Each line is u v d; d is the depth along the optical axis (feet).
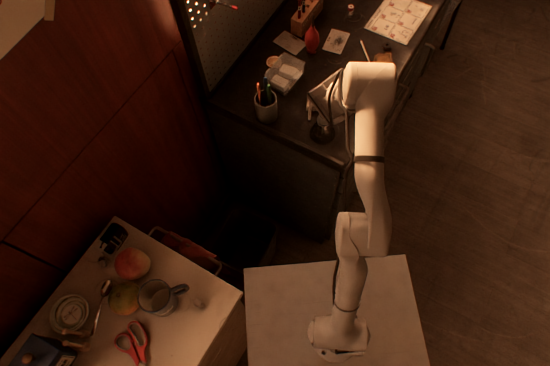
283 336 3.230
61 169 3.090
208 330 3.360
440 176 6.812
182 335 3.352
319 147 3.887
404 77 4.672
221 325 3.374
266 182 5.128
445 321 5.848
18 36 2.299
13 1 2.197
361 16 4.580
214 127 4.581
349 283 2.287
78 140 3.107
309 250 6.365
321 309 3.305
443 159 6.944
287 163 4.354
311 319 3.276
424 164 6.918
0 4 2.143
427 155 6.988
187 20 3.259
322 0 4.520
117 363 3.281
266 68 4.318
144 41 3.241
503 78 7.609
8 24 2.222
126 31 3.025
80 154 3.197
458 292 6.010
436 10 4.575
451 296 5.990
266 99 3.902
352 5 4.454
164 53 3.527
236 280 6.212
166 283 3.233
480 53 7.880
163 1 3.222
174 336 3.351
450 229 6.420
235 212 5.703
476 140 7.075
